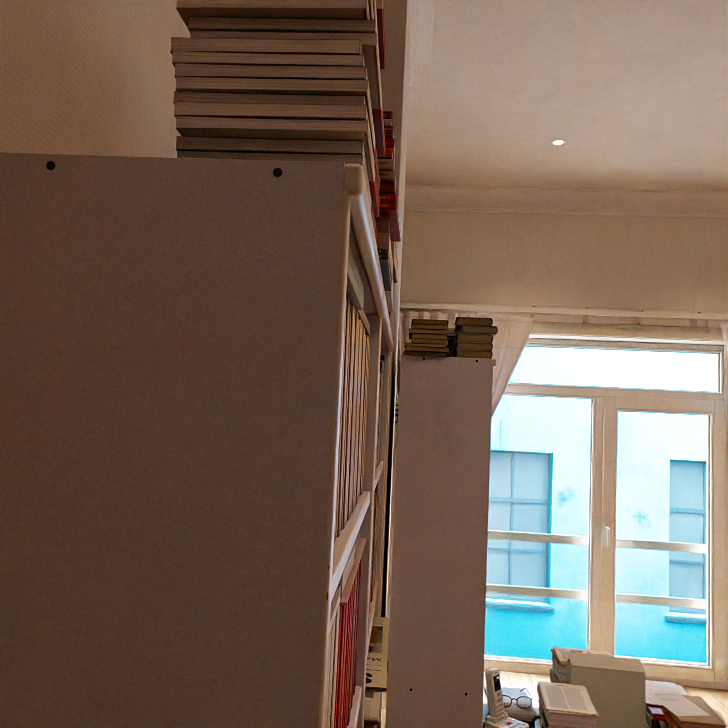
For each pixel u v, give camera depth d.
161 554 0.439
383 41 0.688
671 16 2.713
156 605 0.437
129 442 0.446
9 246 0.462
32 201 0.463
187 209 0.456
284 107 0.508
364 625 1.009
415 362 2.003
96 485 0.446
